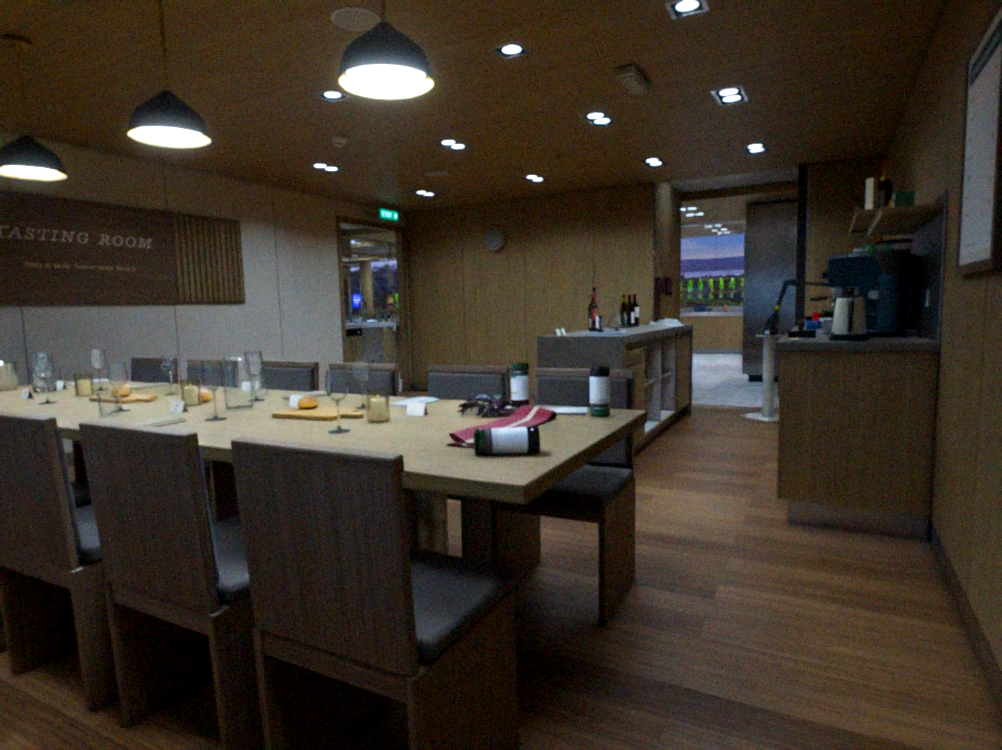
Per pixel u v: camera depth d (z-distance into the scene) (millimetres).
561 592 2417
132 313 5141
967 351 2182
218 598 1477
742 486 3742
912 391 2785
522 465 1453
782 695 1745
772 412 5901
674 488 3740
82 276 4765
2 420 1716
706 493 3624
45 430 1623
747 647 1994
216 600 1435
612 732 1613
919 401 2777
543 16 2843
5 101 3733
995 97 1818
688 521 3166
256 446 1248
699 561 2671
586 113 4296
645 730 1617
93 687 1743
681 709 1697
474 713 1357
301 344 6810
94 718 1722
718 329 13369
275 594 1305
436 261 8238
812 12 2867
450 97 3899
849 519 2968
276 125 4375
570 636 2092
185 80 3491
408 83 2020
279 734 1408
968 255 2119
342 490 1155
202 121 2451
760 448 4699
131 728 1676
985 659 1810
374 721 1682
